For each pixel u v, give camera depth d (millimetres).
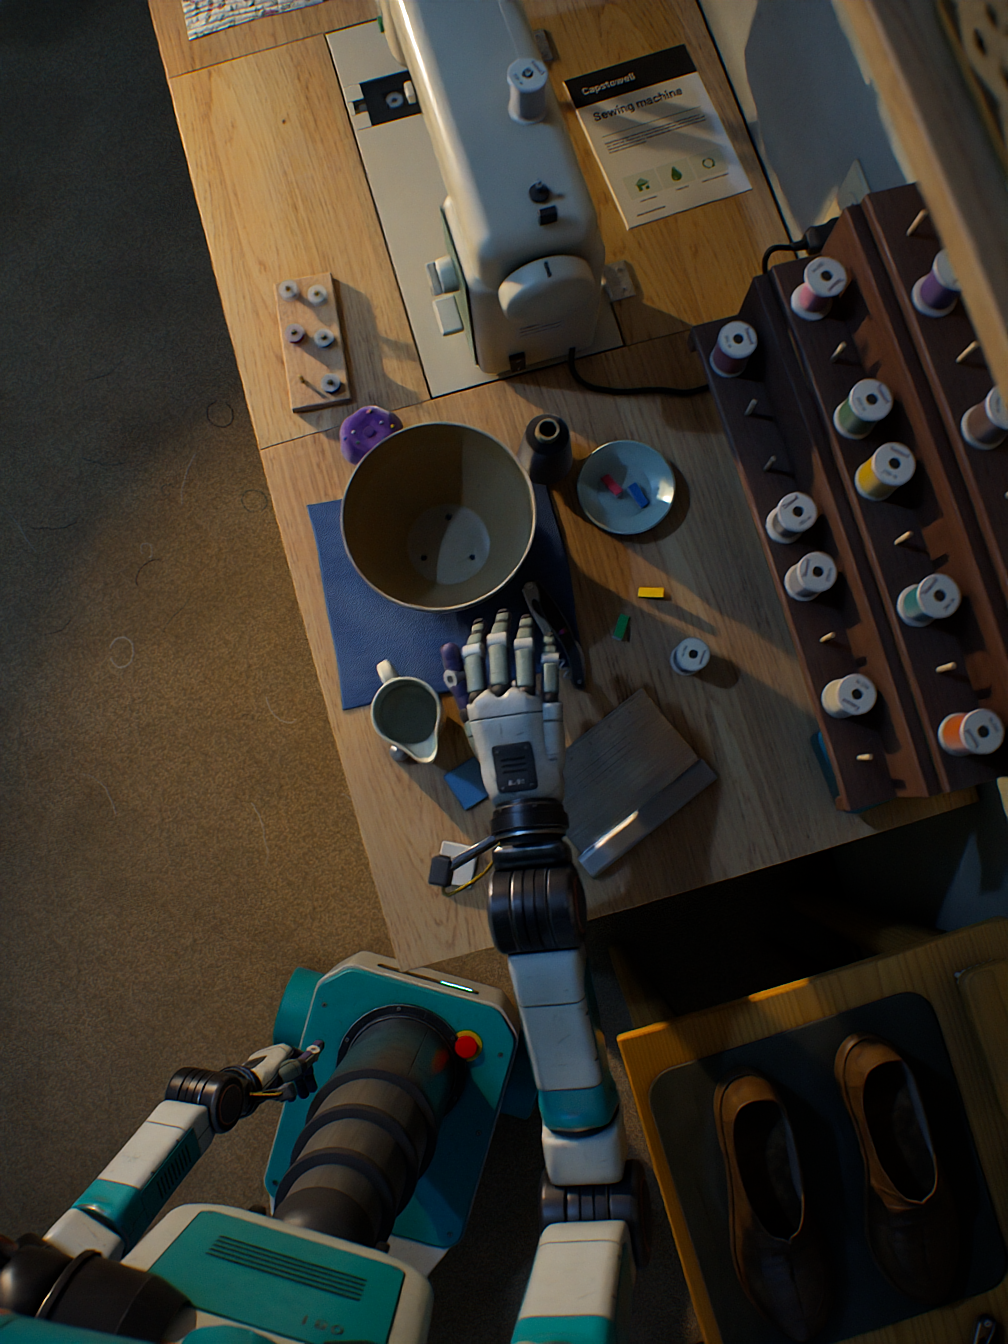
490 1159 1732
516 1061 1627
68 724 1829
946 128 385
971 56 371
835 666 869
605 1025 1750
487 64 846
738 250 1102
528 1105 1619
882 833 1396
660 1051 1009
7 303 1917
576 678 1046
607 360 1093
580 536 1074
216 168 1130
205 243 1916
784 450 889
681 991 1752
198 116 1138
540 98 813
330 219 1119
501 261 846
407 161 1124
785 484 886
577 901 827
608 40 1133
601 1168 884
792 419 847
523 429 1088
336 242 1116
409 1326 690
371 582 970
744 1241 943
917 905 1328
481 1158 1521
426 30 852
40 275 1920
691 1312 1695
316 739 1814
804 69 939
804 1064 999
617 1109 909
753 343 853
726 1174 977
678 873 1037
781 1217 972
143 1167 1046
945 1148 986
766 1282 942
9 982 1784
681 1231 990
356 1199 943
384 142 1127
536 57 850
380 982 1552
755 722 1050
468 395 1093
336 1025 1547
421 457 1022
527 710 853
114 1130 1753
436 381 1096
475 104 842
